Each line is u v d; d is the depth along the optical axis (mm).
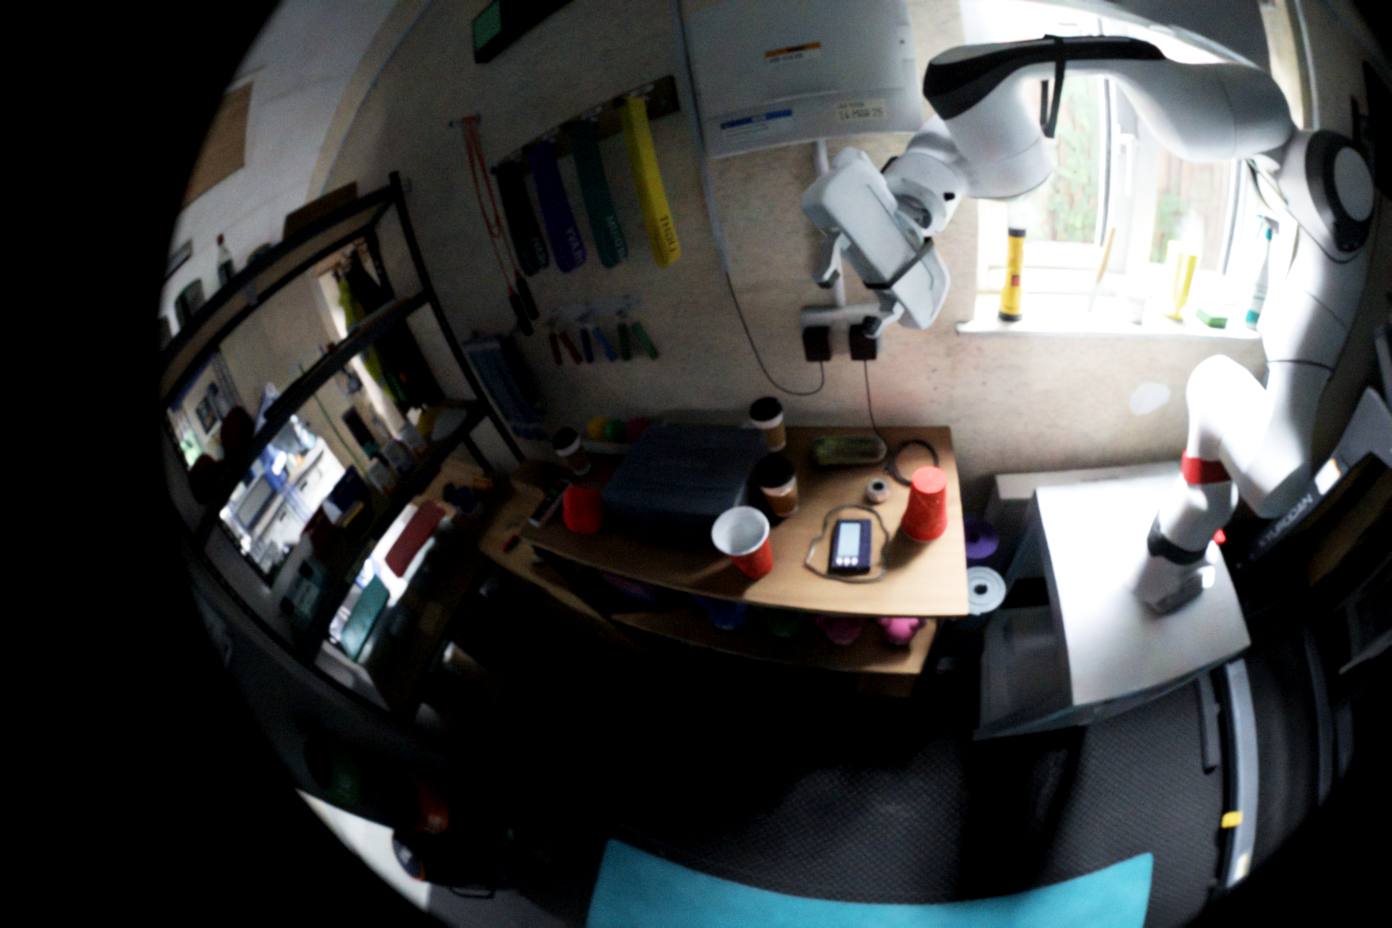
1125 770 483
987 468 888
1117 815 353
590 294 782
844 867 464
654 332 815
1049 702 411
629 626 918
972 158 335
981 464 883
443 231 726
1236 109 137
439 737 436
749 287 718
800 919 286
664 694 1006
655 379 897
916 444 747
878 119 446
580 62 473
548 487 1025
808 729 896
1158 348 617
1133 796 384
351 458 1604
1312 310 160
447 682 650
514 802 474
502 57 444
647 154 535
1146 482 616
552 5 364
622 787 672
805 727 903
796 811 649
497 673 871
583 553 602
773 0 336
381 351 886
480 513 1099
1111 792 440
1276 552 654
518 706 857
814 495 678
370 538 517
